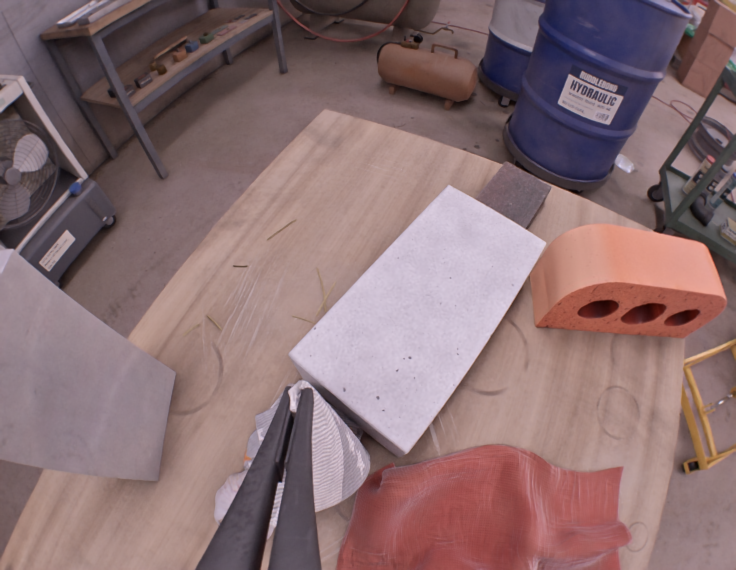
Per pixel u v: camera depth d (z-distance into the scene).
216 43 1.612
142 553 0.240
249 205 0.446
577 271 0.291
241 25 1.732
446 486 0.275
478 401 0.318
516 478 0.268
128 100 1.309
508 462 0.280
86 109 1.522
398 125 1.886
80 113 1.538
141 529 0.252
